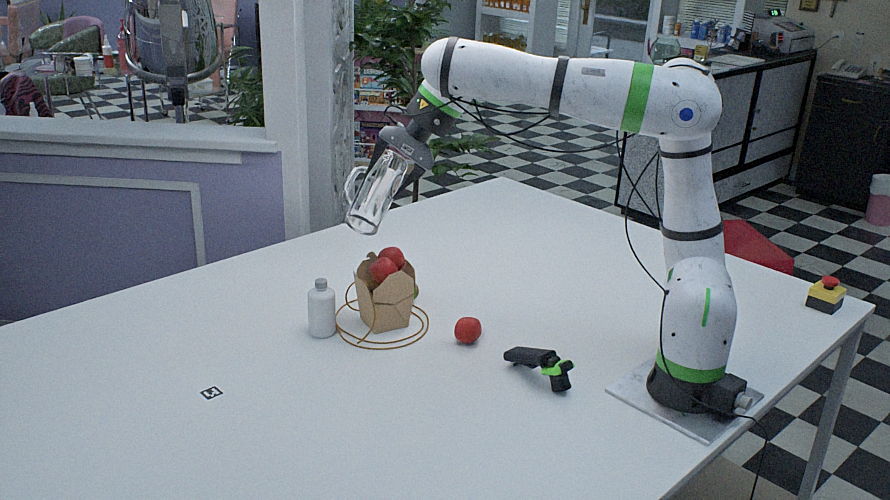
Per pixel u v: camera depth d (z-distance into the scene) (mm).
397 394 1536
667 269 1634
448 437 1416
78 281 2453
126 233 2375
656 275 2087
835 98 5064
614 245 2266
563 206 2552
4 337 1678
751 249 3711
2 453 1329
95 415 1438
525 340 1747
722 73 4489
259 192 2297
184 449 1358
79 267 2432
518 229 2354
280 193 2294
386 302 1717
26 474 1283
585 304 1918
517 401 1528
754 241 3805
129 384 1534
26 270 2447
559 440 1419
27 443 1356
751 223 4912
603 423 1471
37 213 2364
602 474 1337
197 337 1708
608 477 1330
